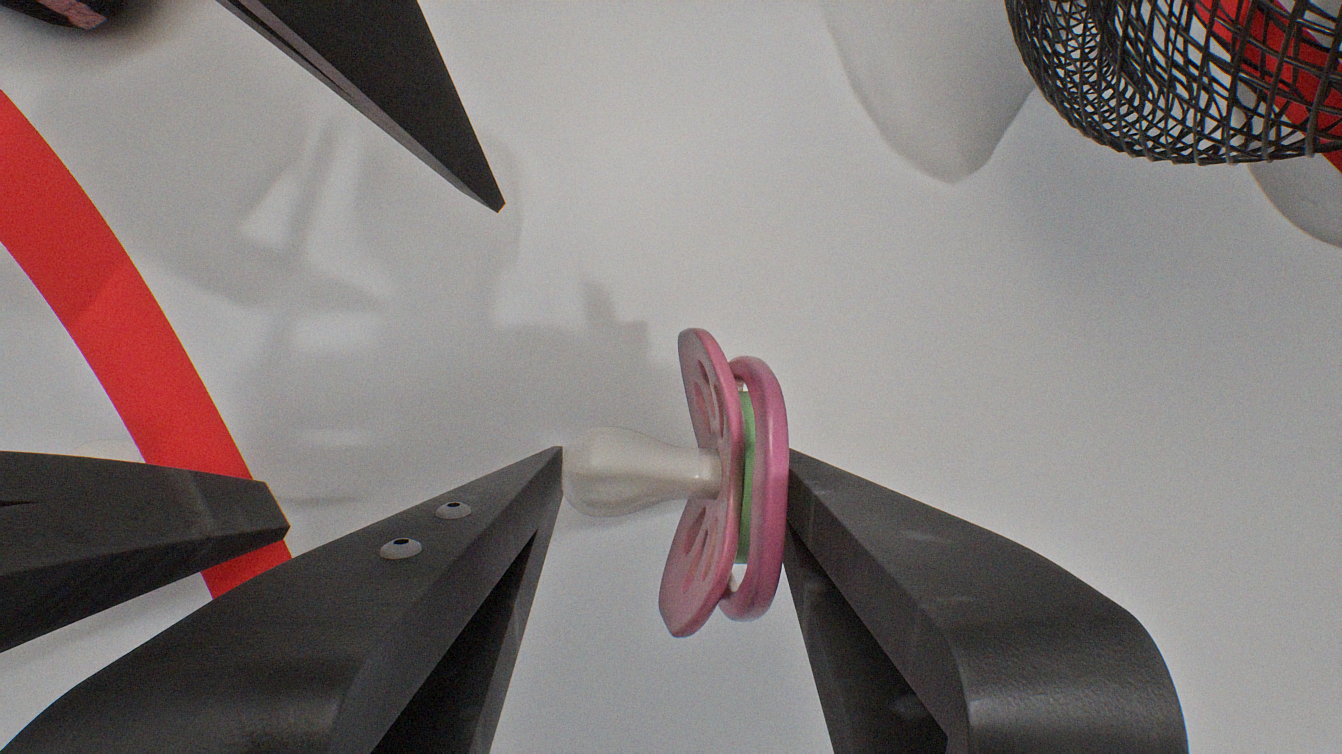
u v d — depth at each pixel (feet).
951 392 0.941
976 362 0.948
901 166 0.999
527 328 0.965
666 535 0.913
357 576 0.270
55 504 0.244
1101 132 0.720
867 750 0.325
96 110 1.027
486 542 0.321
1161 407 0.934
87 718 0.209
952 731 0.232
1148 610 0.890
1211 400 0.935
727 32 1.039
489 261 0.982
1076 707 0.225
